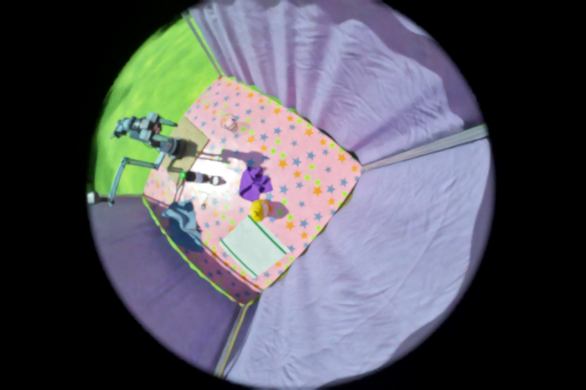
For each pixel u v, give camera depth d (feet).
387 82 0.705
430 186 0.696
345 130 1.758
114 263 0.584
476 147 0.277
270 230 2.166
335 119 1.731
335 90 1.198
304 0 0.339
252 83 2.203
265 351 0.684
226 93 2.266
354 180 2.197
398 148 1.233
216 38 1.127
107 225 0.797
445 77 0.261
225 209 2.178
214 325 1.255
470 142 0.341
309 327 0.721
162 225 2.158
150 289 0.912
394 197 1.126
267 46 1.070
